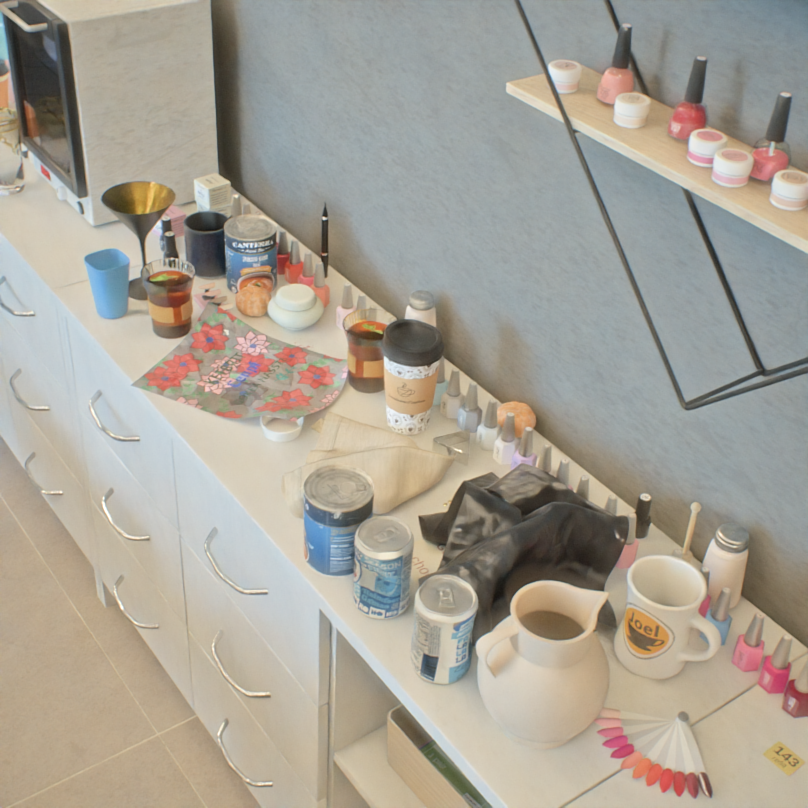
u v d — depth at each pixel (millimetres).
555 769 1301
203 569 1874
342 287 2089
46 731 2221
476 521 1525
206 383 1839
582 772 1299
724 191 1206
